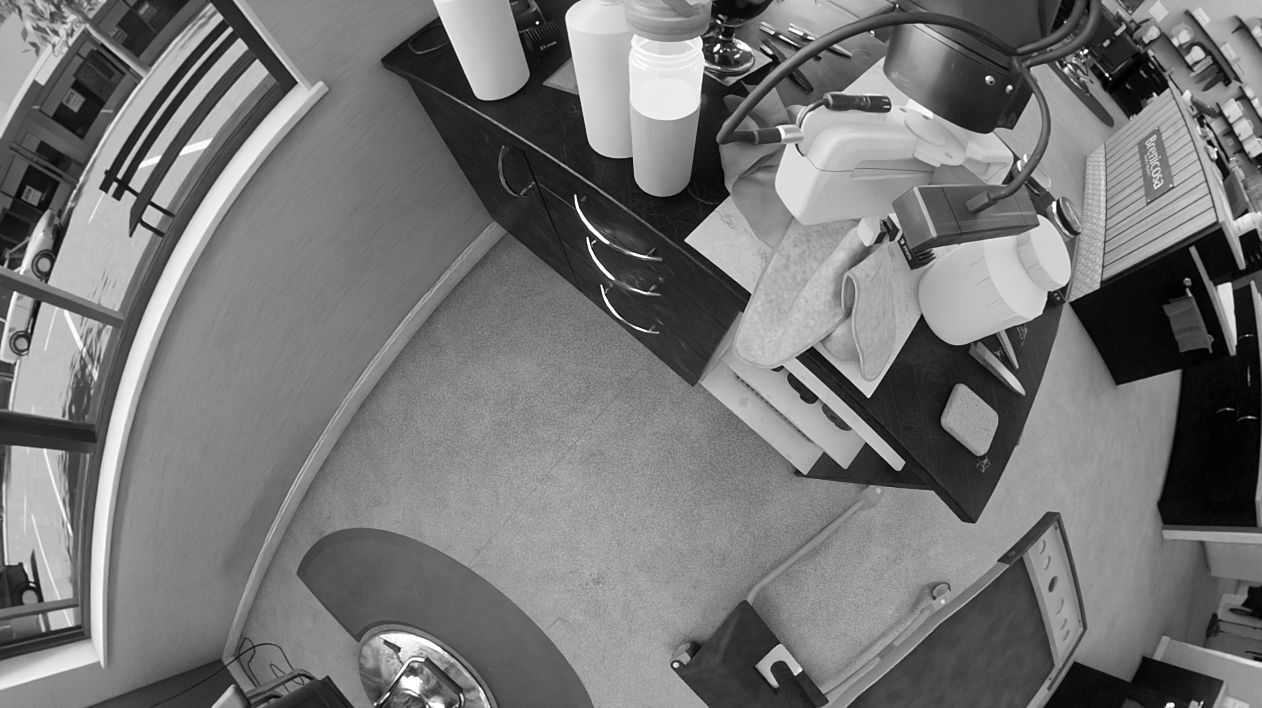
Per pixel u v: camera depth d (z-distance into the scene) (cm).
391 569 119.3
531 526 123.7
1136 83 135.7
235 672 100.2
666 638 118.4
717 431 128.3
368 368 122.1
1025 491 124.1
